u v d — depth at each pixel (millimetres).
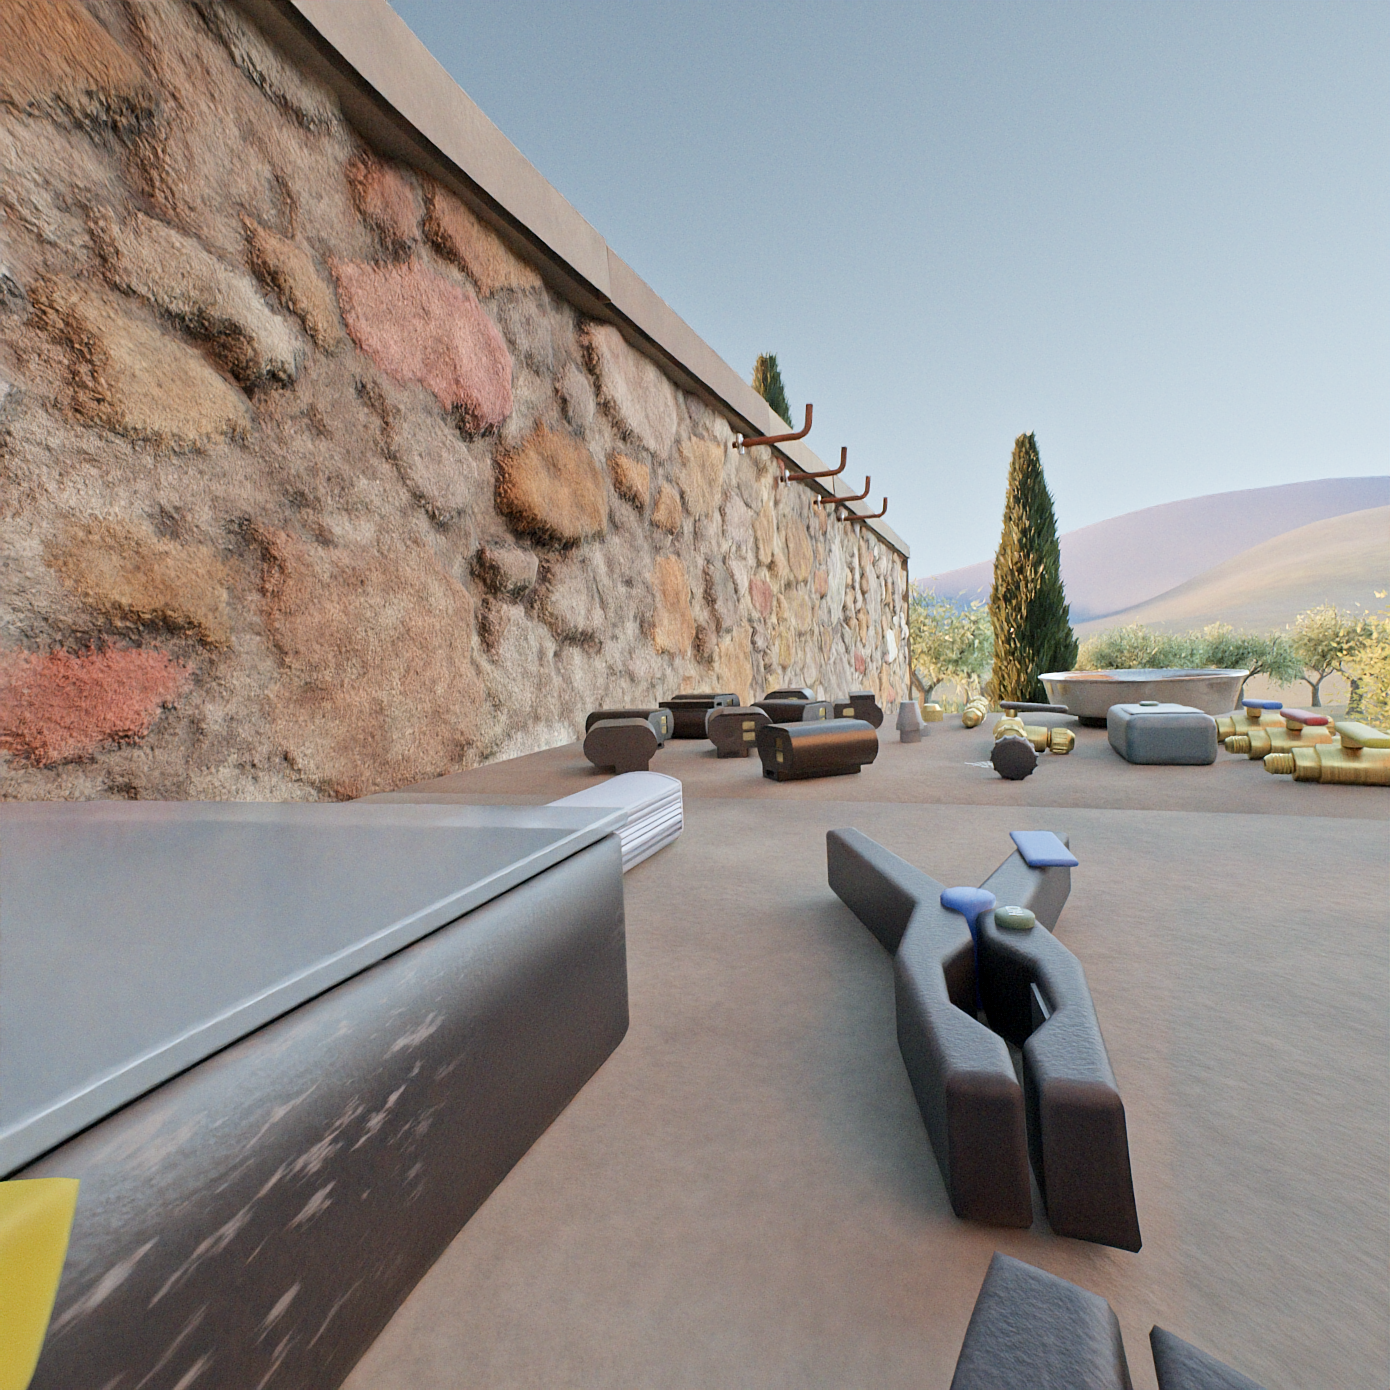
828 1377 97
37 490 375
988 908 179
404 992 107
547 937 141
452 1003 116
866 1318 103
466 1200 119
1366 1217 126
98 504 392
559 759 617
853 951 215
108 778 389
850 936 225
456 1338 104
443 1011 114
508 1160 129
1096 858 292
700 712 701
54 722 367
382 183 565
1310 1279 114
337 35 507
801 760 455
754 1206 121
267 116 498
